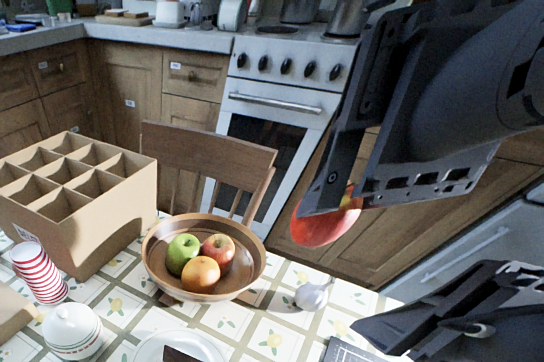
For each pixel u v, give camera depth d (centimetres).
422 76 12.0
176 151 51.7
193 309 39.4
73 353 29.6
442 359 18.9
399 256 106.3
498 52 9.4
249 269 38.9
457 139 11.6
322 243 24.2
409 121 12.9
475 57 10.1
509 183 75.1
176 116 114.9
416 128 12.7
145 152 55.0
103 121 138.7
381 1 64.3
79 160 45.6
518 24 8.9
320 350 35.1
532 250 81.4
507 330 15.4
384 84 13.4
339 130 14.9
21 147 112.7
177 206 154.5
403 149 13.7
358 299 40.2
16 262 32.1
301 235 24.4
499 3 10.8
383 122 13.7
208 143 47.3
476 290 16.3
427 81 12.1
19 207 34.6
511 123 9.9
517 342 14.9
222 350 33.1
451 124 11.4
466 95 10.5
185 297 33.3
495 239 81.1
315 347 35.4
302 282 42.4
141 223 47.7
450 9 10.8
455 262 91.6
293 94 85.5
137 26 97.2
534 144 67.8
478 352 16.8
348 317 38.3
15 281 43.2
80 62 115.1
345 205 20.7
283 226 125.5
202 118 109.3
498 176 75.3
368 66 13.1
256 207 50.2
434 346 18.5
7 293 37.0
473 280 16.4
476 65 10.1
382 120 14.1
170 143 50.9
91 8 113.8
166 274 42.5
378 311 39.1
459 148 12.1
